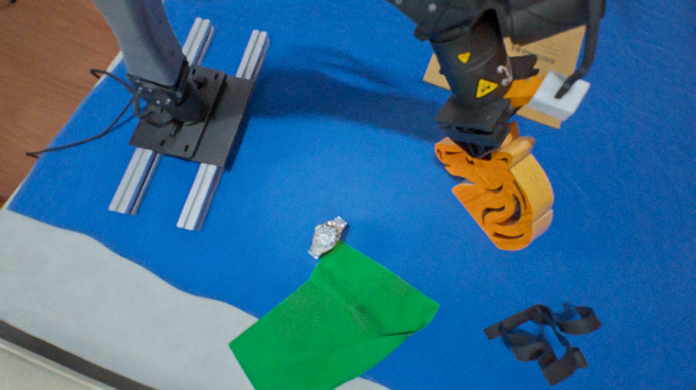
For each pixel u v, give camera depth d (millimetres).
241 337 475
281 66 603
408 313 480
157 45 327
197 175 509
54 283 496
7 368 390
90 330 477
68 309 485
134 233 512
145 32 296
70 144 548
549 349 349
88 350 469
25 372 393
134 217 519
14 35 1344
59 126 1229
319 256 493
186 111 482
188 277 493
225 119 530
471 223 521
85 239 514
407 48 616
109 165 545
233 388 457
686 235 517
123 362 466
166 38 337
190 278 493
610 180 543
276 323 474
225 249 506
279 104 580
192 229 485
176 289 494
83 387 398
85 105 576
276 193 533
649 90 593
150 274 499
